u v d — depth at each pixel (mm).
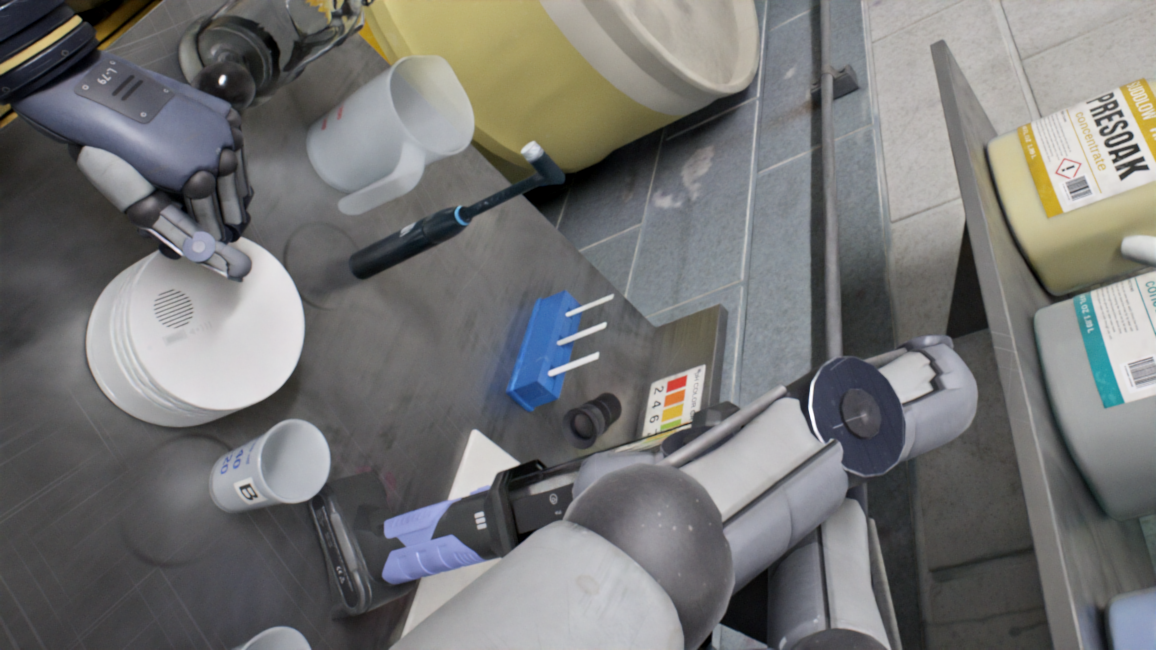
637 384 1009
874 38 1353
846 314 957
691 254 1202
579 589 88
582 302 979
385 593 588
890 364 137
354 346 697
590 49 1103
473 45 1117
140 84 481
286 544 584
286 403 626
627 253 1295
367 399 688
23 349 503
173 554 525
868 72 1296
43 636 474
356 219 751
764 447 114
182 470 546
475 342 814
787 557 120
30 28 440
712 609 98
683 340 1039
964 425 135
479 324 828
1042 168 642
